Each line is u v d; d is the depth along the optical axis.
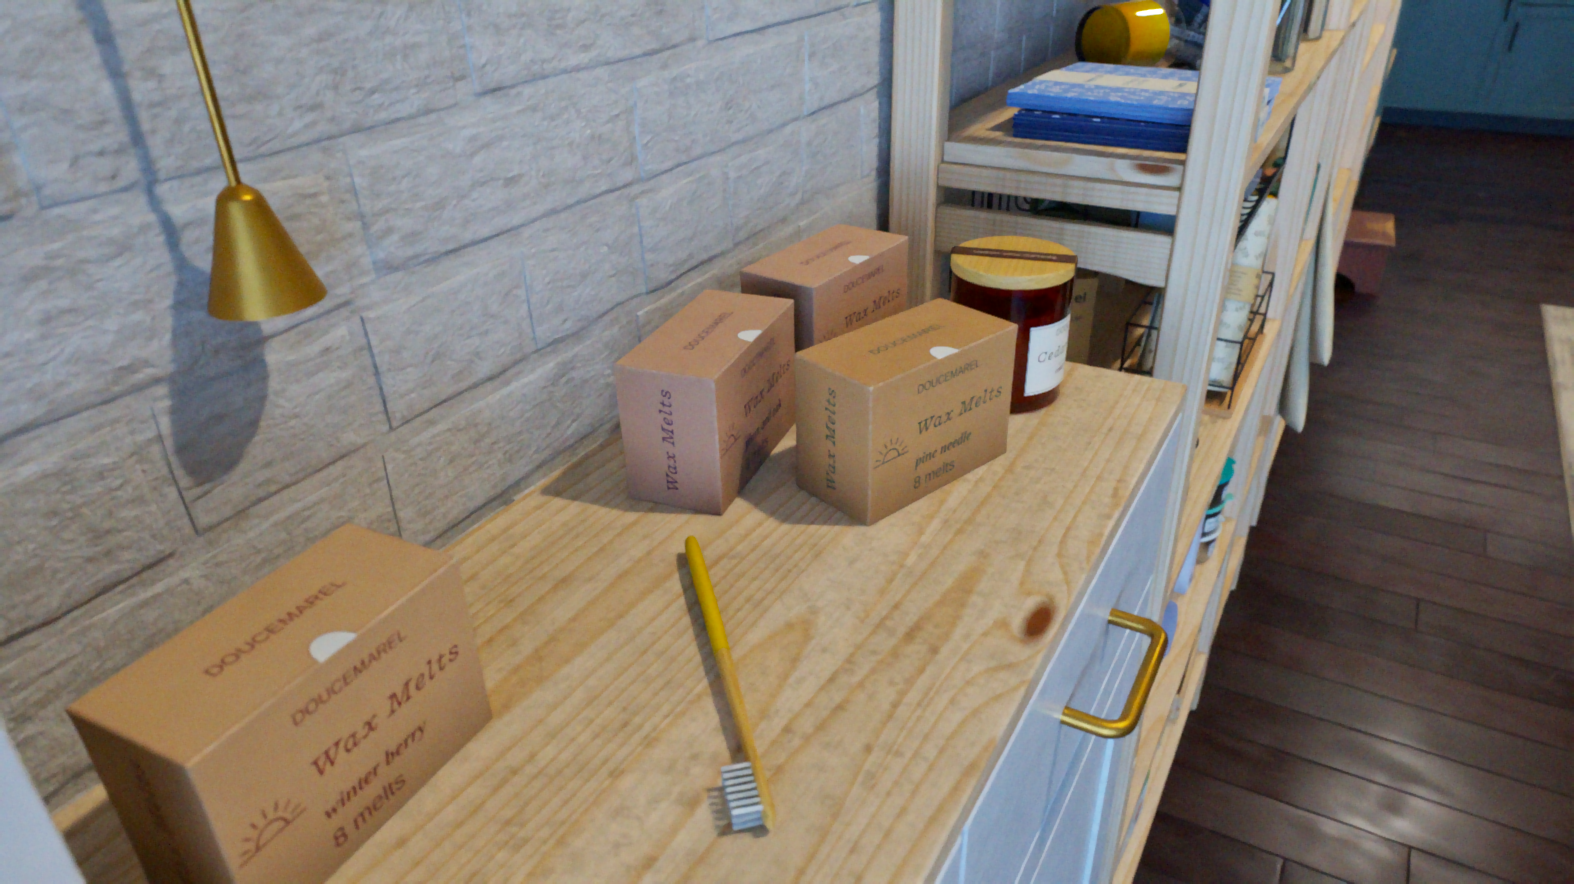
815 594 0.518
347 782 0.376
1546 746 1.952
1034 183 0.892
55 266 0.374
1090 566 0.534
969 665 0.470
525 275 0.586
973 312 0.612
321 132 0.455
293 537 0.490
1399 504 2.683
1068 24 1.359
